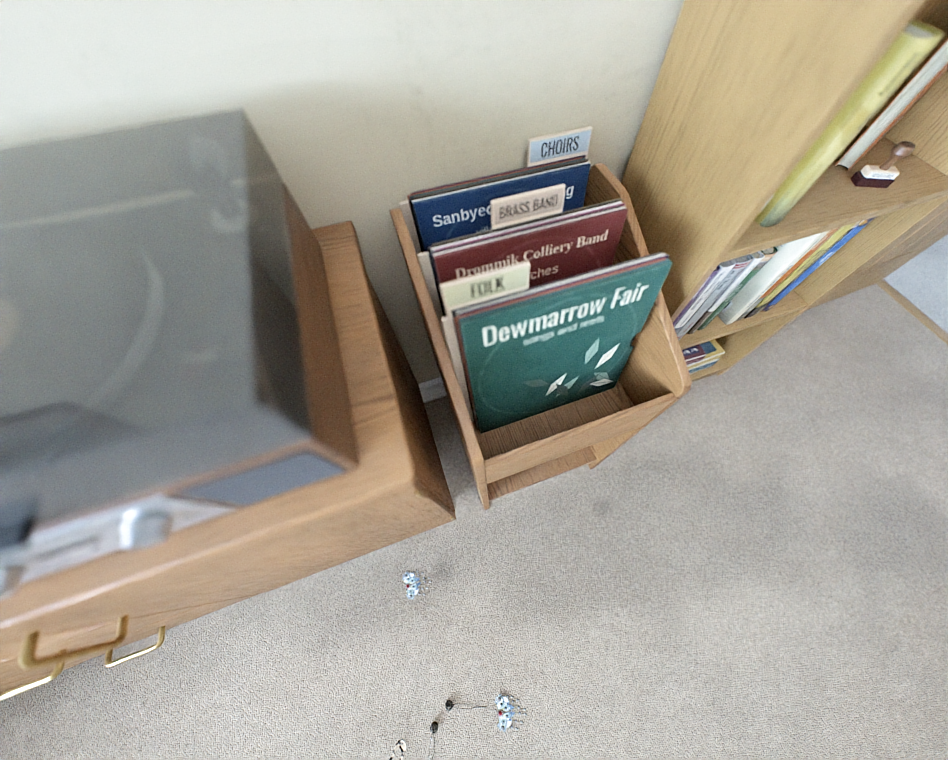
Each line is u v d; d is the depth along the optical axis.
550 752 0.778
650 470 1.075
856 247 0.749
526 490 1.046
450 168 0.532
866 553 0.968
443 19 0.385
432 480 0.582
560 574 0.942
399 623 0.889
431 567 0.949
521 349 0.492
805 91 0.346
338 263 0.497
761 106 0.387
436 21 0.385
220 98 0.377
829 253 0.692
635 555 0.964
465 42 0.409
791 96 0.358
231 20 0.334
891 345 1.297
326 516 0.376
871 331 1.327
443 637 0.876
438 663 0.852
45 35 0.305
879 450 1.107
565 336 0.504
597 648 0.866
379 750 0.779
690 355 1.020
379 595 0.918
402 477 0.355
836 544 0.979
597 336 0.535
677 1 0.448
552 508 1.022
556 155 0.555
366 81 0.408
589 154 0.595
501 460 0.515
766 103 0.381
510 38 0.420
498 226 0.486
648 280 0.467
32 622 0.332
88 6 0.300
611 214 0.502
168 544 0.325
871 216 0.568
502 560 0.958
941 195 0.593
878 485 1.056
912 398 1.194
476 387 0.530
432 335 0.484
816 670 0.847
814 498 1.037
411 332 0.847
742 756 0.776
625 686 0.832
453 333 0.453
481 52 0.422
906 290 1.425
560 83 0.483
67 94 0.338
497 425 0.665
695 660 0.856
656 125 0.530
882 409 1.174
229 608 0.904
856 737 0.791
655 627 0.887
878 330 1.329
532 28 0.420
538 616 0.897
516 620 0.893
